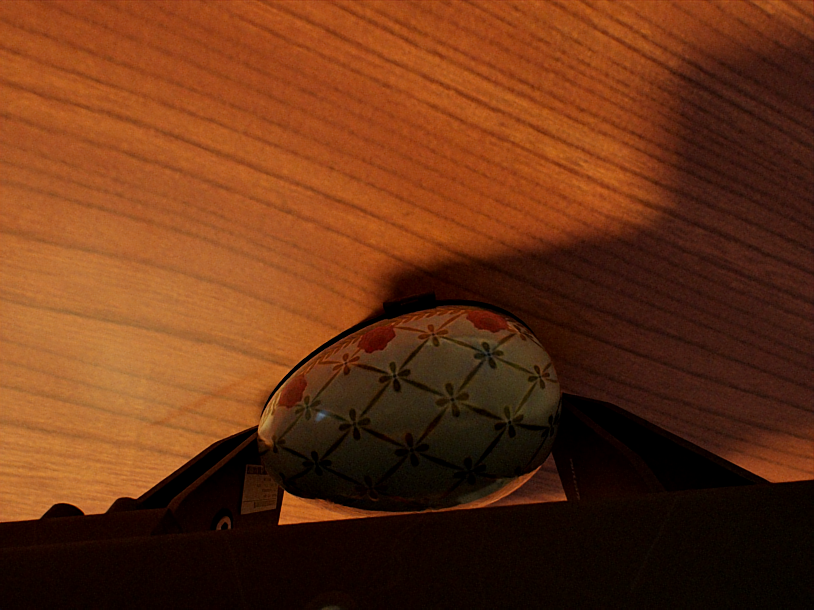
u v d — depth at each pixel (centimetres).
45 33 8.4
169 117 9.1
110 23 8.5
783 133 10.8
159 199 9.5
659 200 10.9
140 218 9.6
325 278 10.4
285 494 11.9
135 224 9.6
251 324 10.5
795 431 13.5
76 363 10.3
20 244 9.4
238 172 9.5
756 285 11.9
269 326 10.6
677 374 12.4
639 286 11.5
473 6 9.2
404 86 9.5
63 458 10.9
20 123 8.8
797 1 10.0
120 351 10.3
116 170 9.2
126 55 8.7
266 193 9.7
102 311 10.0
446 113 9.7
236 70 9.0
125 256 9.7
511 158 10.2
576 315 11.5
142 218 9.6
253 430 9.5
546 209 10.6
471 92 9.7
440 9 9.1
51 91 8.7
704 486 6.8
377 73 9.3
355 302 10.7
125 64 8.7
